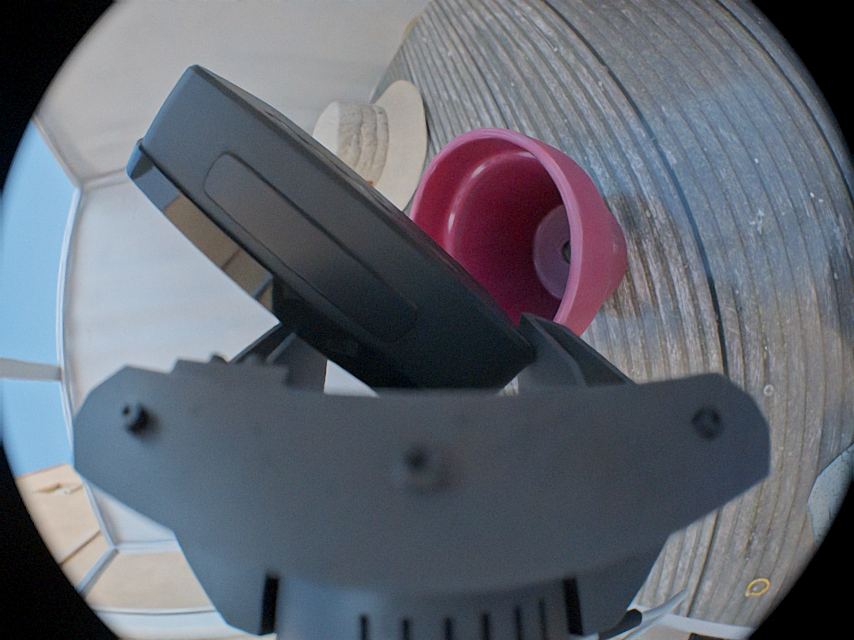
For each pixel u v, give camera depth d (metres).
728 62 0.075
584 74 0.177
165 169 0.052
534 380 0.086
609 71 0.157
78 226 0.335
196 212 0.057
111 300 0.392
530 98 0.232
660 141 0.146
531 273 0.256
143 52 0.184
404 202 0.452
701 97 0.106
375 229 0.066
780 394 0.094
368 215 0.065
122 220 0.415
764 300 0.105
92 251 0.367
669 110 0.131
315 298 0.070
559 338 0.090
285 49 0.344
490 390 0.086
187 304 0.497
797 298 0.083
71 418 0.268
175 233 0.499
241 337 0.555
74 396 0.299
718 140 0.108
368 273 0.069
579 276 0.109
